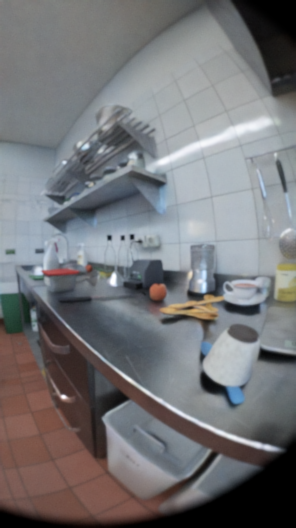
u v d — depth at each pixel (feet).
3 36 1.812
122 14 1.548
